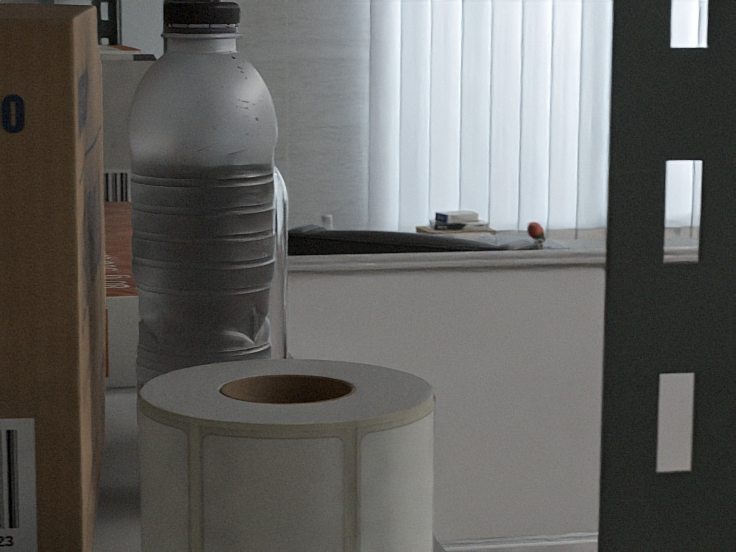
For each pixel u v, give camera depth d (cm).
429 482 56.3
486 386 304.3
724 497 44.2
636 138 42.3
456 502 306.5
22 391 64.9
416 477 55.2
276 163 677.1
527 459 307.8
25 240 64.1
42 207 64.0
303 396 59.0
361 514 53.7
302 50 672.3
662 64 42.2
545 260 300.8
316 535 53.3
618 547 43.9
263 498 53.0
